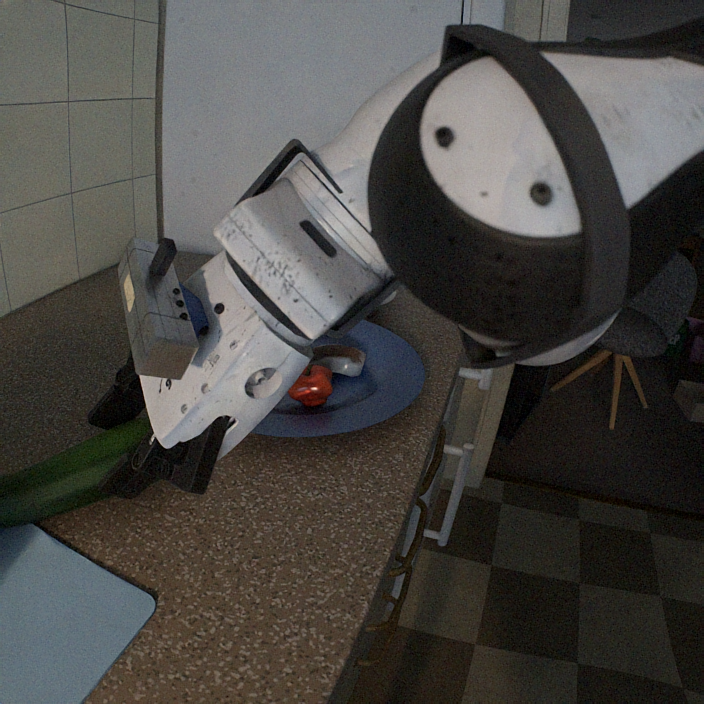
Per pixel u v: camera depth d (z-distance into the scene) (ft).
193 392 0.843
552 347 0.478
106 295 2.247
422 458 1.310
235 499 1.125
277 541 1.019
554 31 3.263
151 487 1.130
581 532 4.833
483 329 0.442
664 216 0.341
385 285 0.840
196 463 0.855
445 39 0.453
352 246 0.757
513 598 4.083
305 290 0.632
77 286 2.351
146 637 0.761
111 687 0.654
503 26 1.856
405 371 1.607
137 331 0.743
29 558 0.860
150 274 0.804
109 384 1.533
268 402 0.895
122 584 0.853
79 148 2.157
